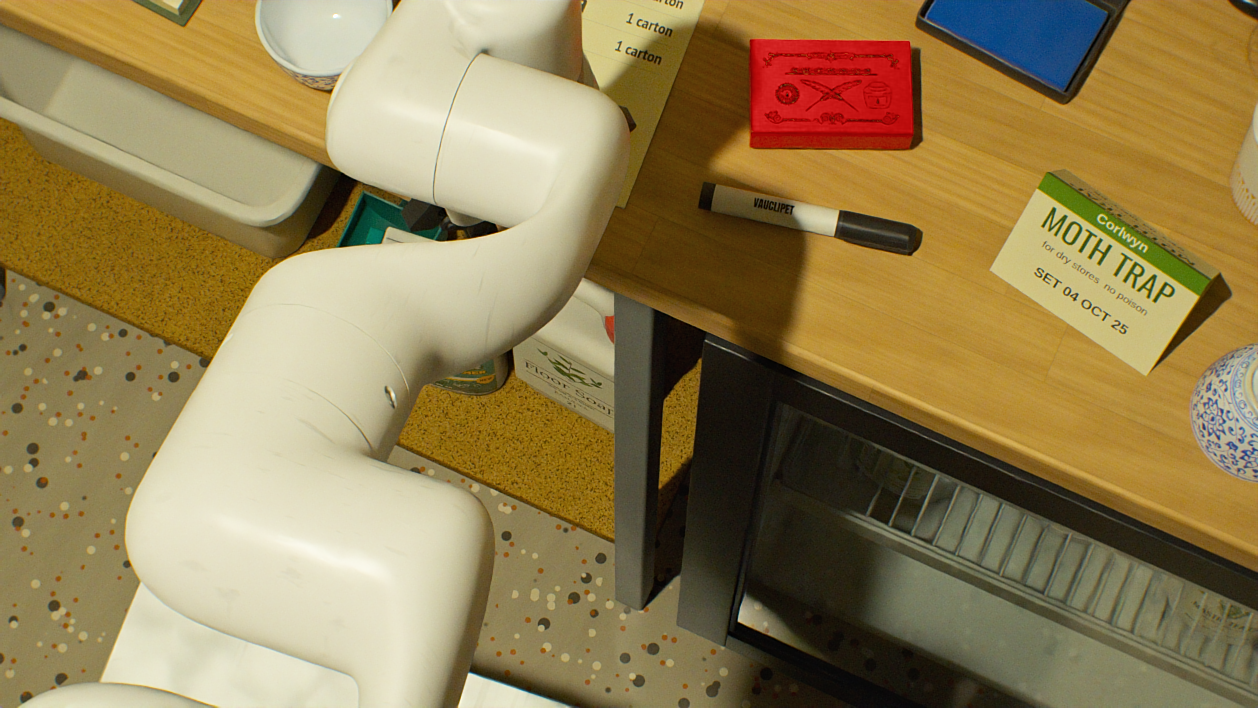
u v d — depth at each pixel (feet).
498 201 3.698
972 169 5.001
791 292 4.905
